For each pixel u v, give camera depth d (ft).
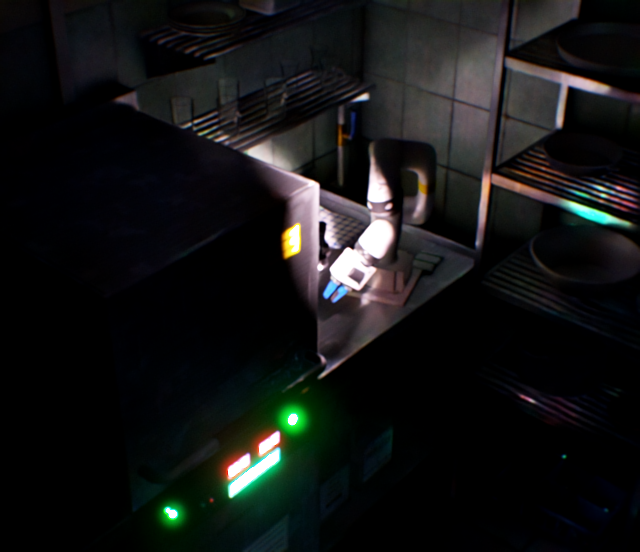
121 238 7.044
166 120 9.546
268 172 7.886
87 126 8.520
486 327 12.011
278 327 8.028
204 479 7.950
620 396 10.318
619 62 8.536
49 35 8.165
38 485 7.770
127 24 8.774
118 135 8.441
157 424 7.300
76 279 6.608
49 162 8.021
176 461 7.638
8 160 8.034
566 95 9.906
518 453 11.271
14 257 7.010
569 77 8.344
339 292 9.141
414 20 10.857
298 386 8.124
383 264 9.845
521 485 10.850
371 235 8.858
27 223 7.215
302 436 8.863
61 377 7.303
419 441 11.580
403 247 10.716
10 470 7.382
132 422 7.078
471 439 12.484
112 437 7.158
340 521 10.553
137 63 9.019
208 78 9.768
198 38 8.679
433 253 10.522
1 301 7.443
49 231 7.122
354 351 9.131
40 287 6.938
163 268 6.746
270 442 8.490
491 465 11.061
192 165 7.983
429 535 11.177
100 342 6.694
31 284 7.009
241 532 8.781
